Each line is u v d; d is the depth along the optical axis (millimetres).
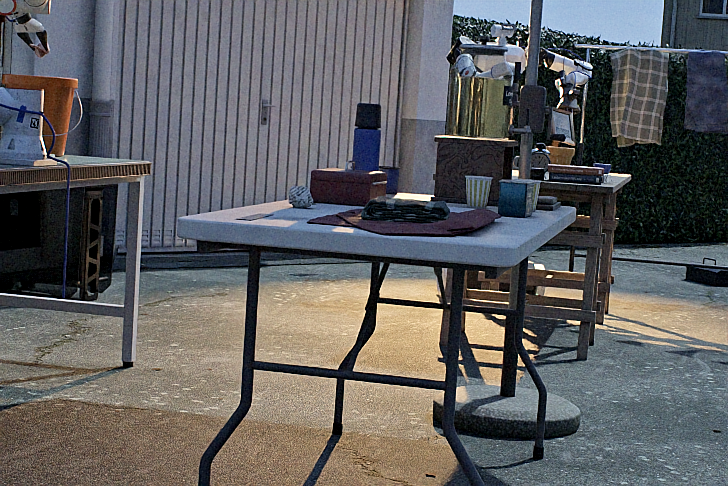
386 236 2688
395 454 3959
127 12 8368
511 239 2790
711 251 11691
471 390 4551
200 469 2974
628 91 8458
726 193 12665
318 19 9362
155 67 8544
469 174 3873
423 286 7958
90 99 8082
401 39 9922
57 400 4374
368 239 2694
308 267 8540
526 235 2916
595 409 4779
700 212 12456
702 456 4181
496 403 4367
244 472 3658
